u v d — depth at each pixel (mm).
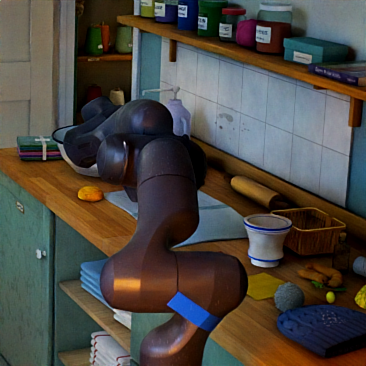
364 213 2928
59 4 4992
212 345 2388
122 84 6241
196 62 3715
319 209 3080
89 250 3354
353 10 2905
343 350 2214
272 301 2482
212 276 1843
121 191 3296
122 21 3792
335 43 2900
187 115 3566
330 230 2755
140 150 2071
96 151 2357
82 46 6087
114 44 6162
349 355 2210
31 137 3735
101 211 3114
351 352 2224
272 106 3292
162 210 1920
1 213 3750
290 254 2793
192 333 1858
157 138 2130
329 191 3053
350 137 2944
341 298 2508
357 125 2908
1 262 3792
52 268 3332
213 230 2957
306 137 3137
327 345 2188
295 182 3208
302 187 3176
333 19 2991
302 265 2716
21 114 5018
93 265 3259
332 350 2202
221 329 2323
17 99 4979
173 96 3893
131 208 3131
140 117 2166
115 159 2079
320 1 3041
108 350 3146
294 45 2935
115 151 2081
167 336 1887
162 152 2001
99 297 3179
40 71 4987
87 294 3237
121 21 3799
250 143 3427
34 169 3537
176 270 1844
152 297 1840
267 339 2277
